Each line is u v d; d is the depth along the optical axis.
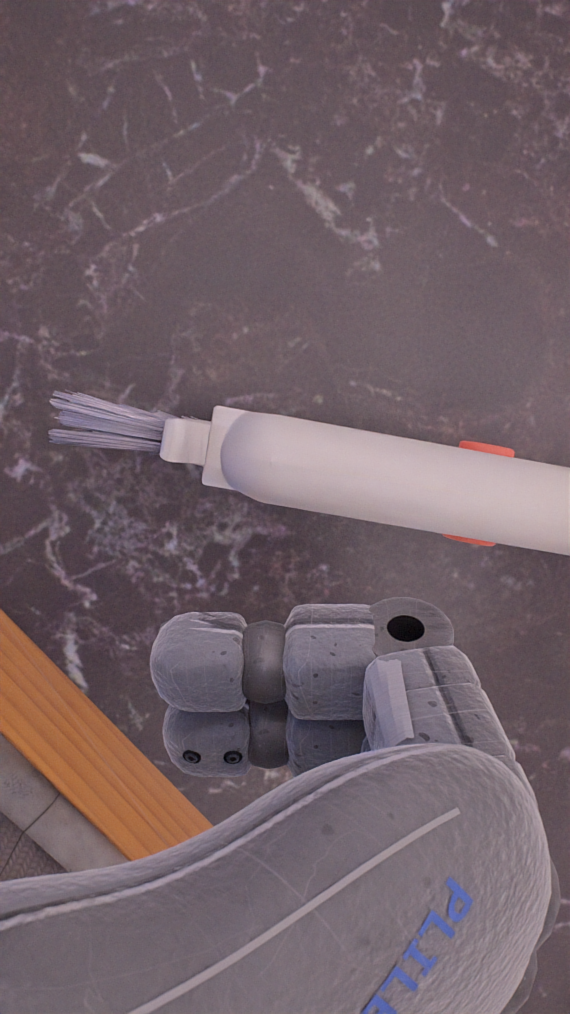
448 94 0.227
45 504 0.232
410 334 0.234
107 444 0.194
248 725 0.146
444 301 0.233
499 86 0.228
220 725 0.144
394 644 0.132
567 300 0.236
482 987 0.085
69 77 0.220
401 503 0.169
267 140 0.225
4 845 0.602
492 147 0.230
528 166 0.231
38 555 0.233
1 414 0.228
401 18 0.224
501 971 0.087
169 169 0.224
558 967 0.259
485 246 0.232
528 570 0.244
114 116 0.222
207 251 0.227
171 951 0.069
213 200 0.226
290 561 0.239
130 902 0.072
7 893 0.070
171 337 0.229
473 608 0.244
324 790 0.081
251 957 0.070
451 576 0.242
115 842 0.245
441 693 0.122
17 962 0.064
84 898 0.071
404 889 0.076
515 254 0.233
